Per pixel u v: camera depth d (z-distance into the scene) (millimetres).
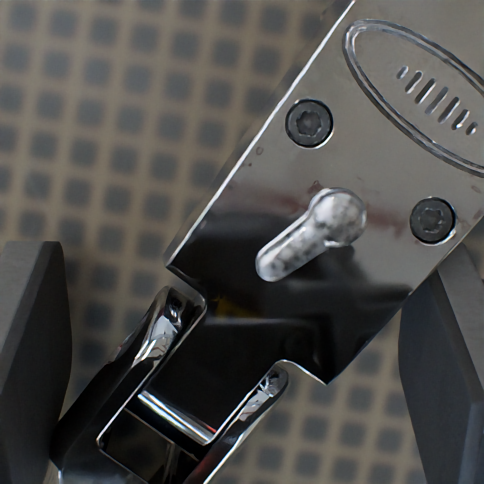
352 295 107
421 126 103
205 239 105
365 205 105
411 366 120
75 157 130
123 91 129
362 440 137
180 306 112
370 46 101
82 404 113
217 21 127
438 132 103
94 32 127
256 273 106
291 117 103
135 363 108
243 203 105
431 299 108
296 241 104
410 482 139
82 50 128
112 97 129
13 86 128
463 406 92
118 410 109
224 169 106
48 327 114
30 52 127
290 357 108
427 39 101
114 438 116
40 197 131
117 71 128
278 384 113
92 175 130
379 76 102
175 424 110
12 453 95
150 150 130
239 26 128
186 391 109
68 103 129
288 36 128
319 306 107
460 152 104
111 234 132
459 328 100
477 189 104
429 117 103
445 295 107
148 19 127
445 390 100
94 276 133
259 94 129
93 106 129
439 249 106
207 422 110
